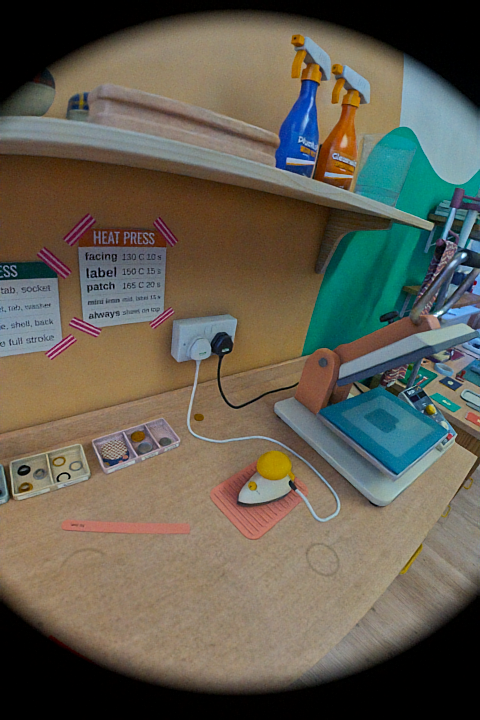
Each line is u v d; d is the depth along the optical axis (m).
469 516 1.567
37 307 0.444
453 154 1.007
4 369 0.454
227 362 0.773
